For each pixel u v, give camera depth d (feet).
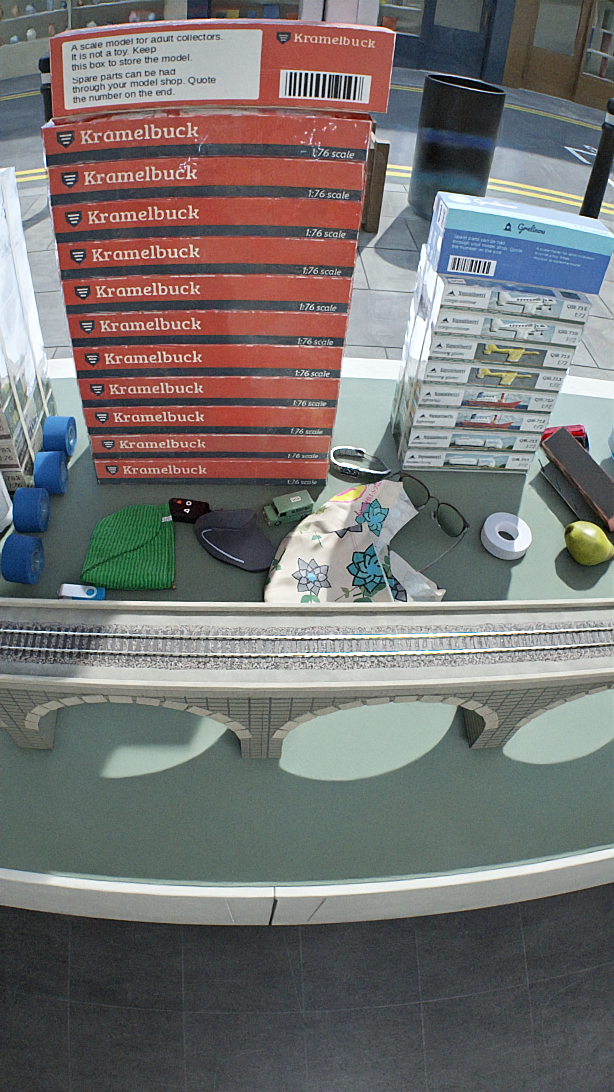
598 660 1.904
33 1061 2.761
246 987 3.289
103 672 1.781
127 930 3.457
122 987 3.203
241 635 1.884
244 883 1.962
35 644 1.811
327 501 3.066
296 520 2.980
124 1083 2.767
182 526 2.914
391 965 3.424
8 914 3.400
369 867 2.022
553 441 3.163
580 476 3.026
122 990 3.190
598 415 3.697
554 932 3.544
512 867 2.031
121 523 2.826
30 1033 2.889
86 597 2.594
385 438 3.378
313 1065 2.964
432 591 2.630
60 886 1.891
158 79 1.732
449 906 3.041
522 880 2.505
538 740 2.352
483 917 3.635
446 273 2.469
